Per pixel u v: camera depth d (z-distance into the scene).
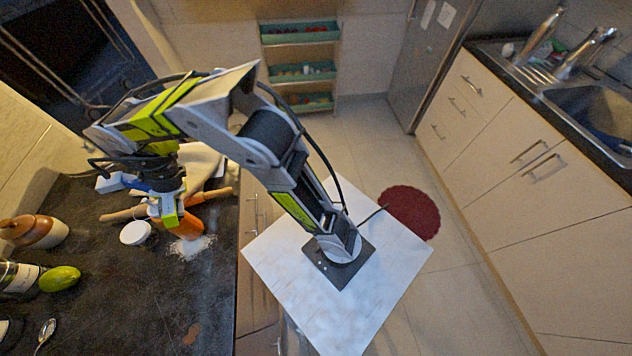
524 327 1.184
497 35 1.300
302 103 2.048
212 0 1.367
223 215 0.610
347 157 1.843
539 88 0.990
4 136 0.563
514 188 1.079
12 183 0.566
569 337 0.935
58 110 2.108
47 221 0.527
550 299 0.988
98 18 2.647
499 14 1.195
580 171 0.818
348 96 2.198
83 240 0.563
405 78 1.842
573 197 0.851
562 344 0.966
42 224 0.517
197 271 0.526
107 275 0.518
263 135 0.209
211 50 1.617
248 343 0.577
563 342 0.961
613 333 0.792
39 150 0.636
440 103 1.513
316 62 1.797
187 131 0.210
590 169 0.790
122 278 0.515
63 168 0.605
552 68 1.104
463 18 1.191
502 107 1.080
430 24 1.451
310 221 0.320
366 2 1.528
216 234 0.579
